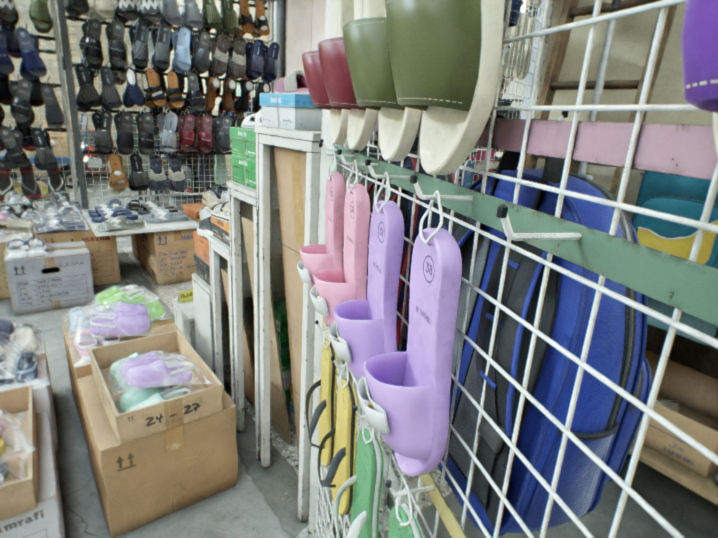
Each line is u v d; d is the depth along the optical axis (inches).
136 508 51.65
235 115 153.73
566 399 14.65
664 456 55.29
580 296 14.17
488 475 15.62
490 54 12.60
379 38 17.09
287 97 44.09
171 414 50.68
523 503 15.73
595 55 74.62
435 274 15.60
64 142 243.67
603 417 15.08
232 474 58.32
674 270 8.74
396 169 22.67
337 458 28.81
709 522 58.24
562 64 72.01
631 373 15.57
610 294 10.33
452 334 15.71
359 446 25.78
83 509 54.51
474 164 64.77
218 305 70.17
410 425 16.13
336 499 26.97
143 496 51.74
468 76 12.61
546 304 15.23
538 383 15.35
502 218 10.30
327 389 33.68
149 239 124.01
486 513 16.94
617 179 63.45
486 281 18.64
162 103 137.60
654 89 68.48
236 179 57.60
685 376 64.81
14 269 98.91
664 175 56.68
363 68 17.54
